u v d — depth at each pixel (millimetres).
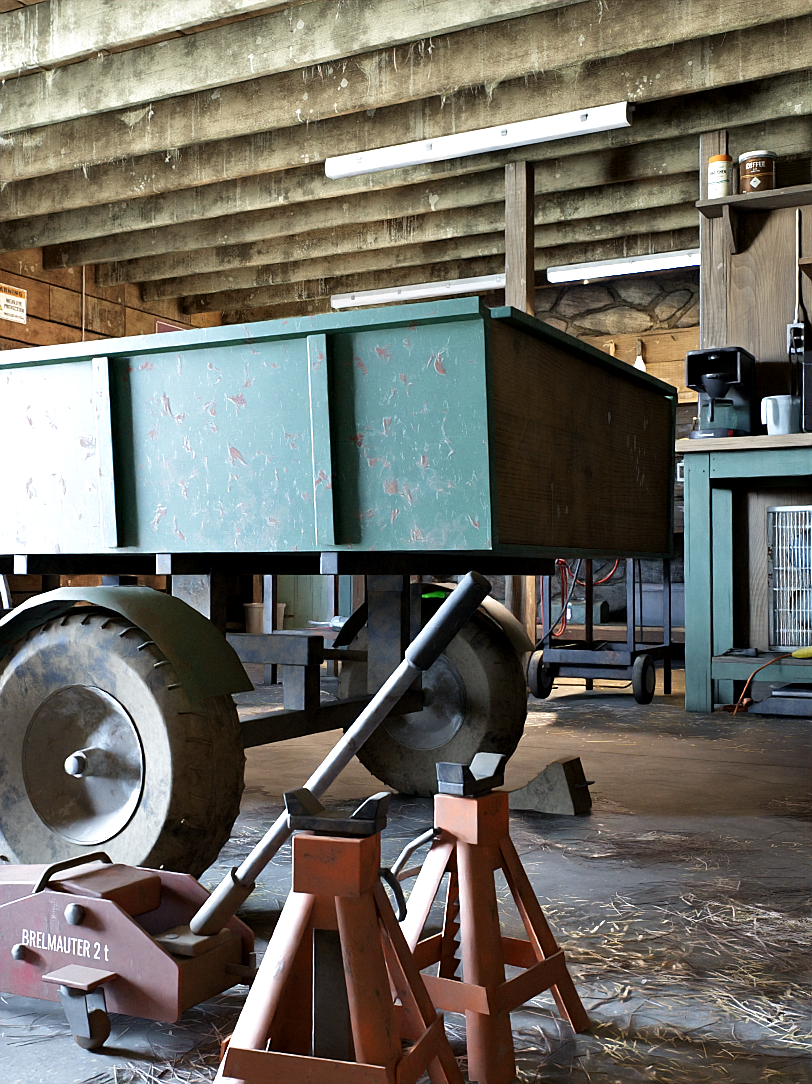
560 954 1240
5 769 1693
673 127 4574
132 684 1586
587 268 6391
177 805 1544
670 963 1456
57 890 1274
